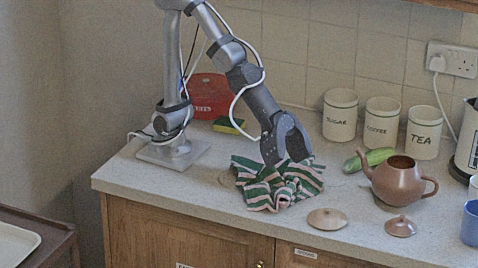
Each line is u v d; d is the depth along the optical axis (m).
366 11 2.553
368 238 2.172
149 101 3.021
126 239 2.506
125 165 2.455
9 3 2.733
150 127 2.650
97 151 3.217
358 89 2.677
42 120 3.061
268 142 2.213
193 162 2.473
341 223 2.208
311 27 2.647
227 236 2.351
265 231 2.241
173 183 2.379
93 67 3.053
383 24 2.550
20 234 2.465
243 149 2.545
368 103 2.557
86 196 3.341
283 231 2.218
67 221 3.364
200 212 2.298
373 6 2.537
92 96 3.112
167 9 2.274
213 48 2.231
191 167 2.453
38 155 3.083
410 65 2.573
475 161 2.361
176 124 2.433
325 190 2.362
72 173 3.318
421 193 2.265
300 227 2.210
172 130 2.468
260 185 2.297
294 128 2.235
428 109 2.534
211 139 2.593
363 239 2.168
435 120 2.451
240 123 2.632
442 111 2.548
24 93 2.923
